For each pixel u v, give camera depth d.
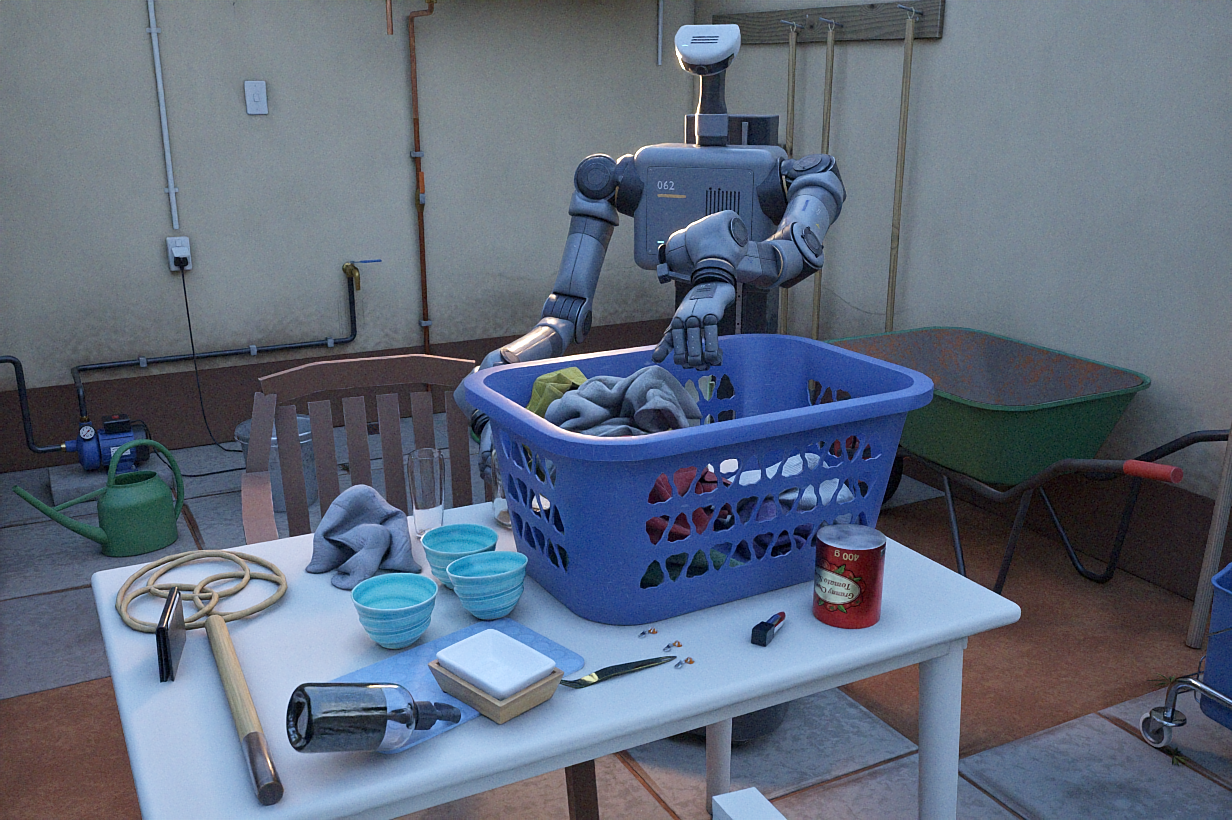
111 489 3.438
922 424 3.189
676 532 1.477
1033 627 3.046
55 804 2.311
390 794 1.157
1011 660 2.876
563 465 1.410
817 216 2.038
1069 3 3.286
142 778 1.166
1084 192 3.330
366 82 4.429
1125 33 3.140
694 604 1.514
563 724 1.260
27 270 4.059
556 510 1.736
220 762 1.191
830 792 2.344
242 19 4.167
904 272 4.046
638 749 2.492
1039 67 3.410
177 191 4.213
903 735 2.552
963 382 3.625
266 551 1.711
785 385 1.861
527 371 1.681
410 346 4.795
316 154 4.413
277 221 4.412
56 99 3.962
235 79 4.210
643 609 1.474
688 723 1.379
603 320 5.189
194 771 1.176
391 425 2.328
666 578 1.471
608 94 4.910
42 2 3.868
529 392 1.688
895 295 4.103
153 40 4.035
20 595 3.218
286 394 2.233
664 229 2.294
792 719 2.608
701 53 2.163
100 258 4.158
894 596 1.567
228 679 1.307
